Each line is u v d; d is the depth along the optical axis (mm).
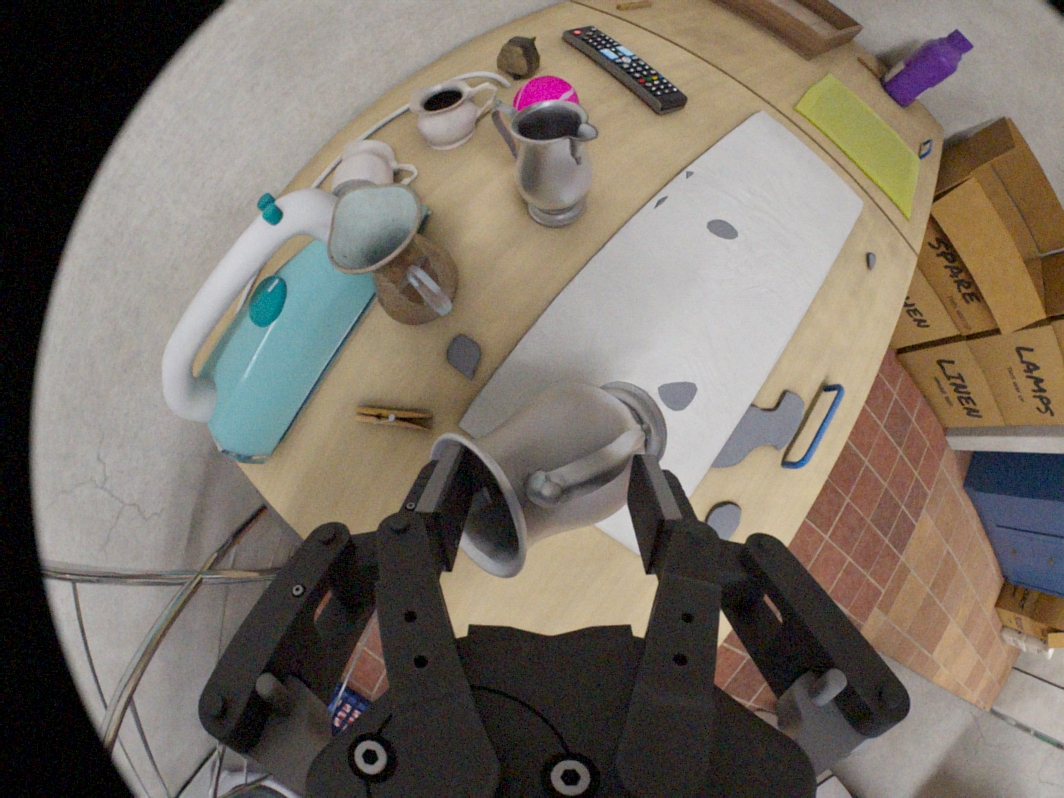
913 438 1185
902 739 684
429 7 152
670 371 313
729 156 323
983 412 975
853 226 375
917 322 941
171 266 115
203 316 105
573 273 297
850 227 364
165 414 186
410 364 267
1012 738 381
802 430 354
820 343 359
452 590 280
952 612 1352
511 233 282
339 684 711
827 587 1094
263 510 276
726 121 330
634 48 298
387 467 265
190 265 143
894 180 402
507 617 291
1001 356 743
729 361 325
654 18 302
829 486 1076
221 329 203
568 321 291
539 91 219
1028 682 1621
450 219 267
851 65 405
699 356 319
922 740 626
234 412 166
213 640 379
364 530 260
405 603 51
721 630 340
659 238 307
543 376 288
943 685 1417
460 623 281
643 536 109
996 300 602
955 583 1336
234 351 159
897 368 1155
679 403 315
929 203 431
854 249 374
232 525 413
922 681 767
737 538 340
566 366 292
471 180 269
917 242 413
